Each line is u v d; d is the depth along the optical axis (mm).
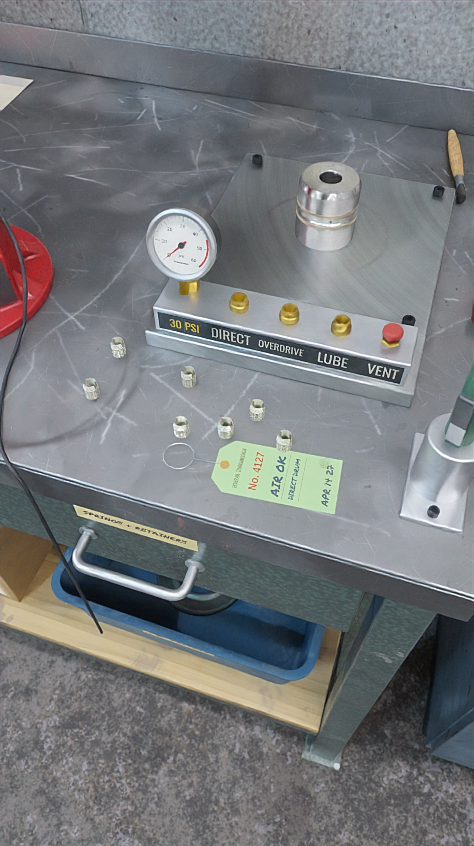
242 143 882
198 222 550
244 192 779
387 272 690
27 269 709
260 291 672
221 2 877
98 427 591
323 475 558
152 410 603
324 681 1125
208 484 554
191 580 636
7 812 1180
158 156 863
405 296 667
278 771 1218
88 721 1272
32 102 952
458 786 1202
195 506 541
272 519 533
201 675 1132
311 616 661
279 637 1169
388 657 705
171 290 629
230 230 734
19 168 847
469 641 1038
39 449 577
